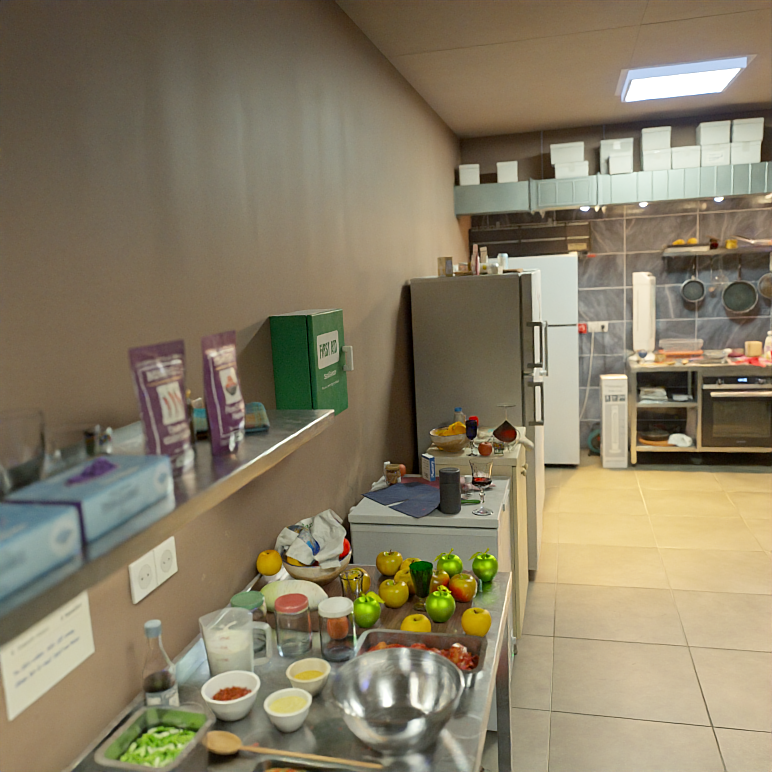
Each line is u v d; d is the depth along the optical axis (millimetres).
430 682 1513
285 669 1680
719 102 5223
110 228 1464
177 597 1695
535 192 5727
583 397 6792
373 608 1831
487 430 3690
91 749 1332
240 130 2047
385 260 3633
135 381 1147
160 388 1190
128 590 1509
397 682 1534
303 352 2218
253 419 1590
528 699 2981
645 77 4180
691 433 6202
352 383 3064
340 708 1365
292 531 2139
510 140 6050
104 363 1440
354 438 3083
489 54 3735
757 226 6200
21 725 1213
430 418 4099
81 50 1383
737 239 6069
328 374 2337
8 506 893
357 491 3117
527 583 3812
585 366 6741
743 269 6282
